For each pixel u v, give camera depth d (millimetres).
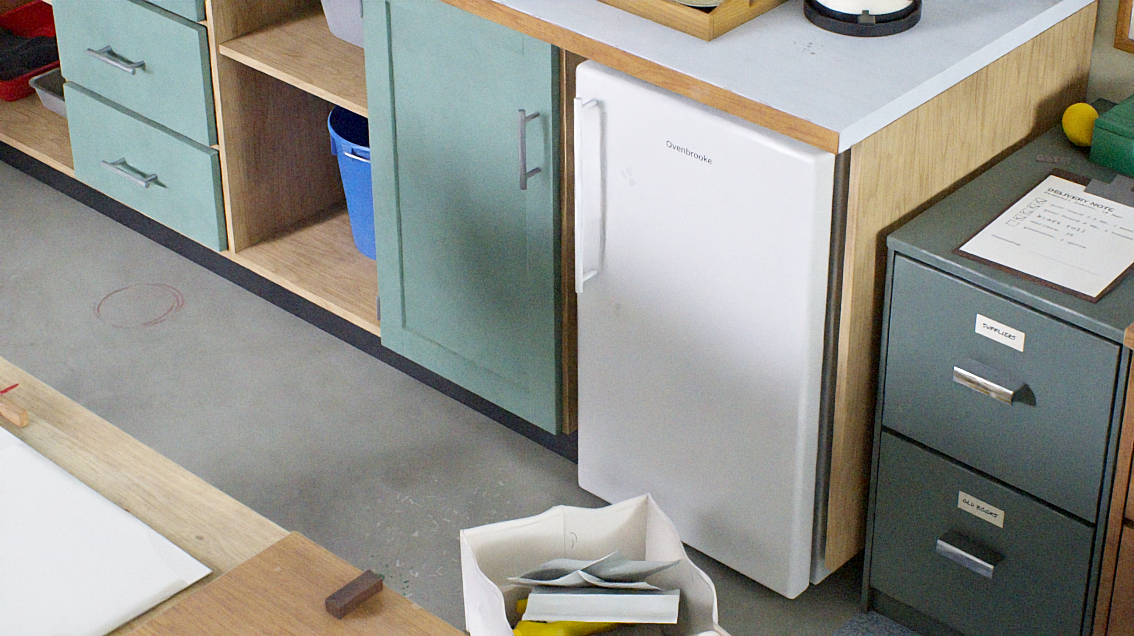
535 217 3764
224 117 4312
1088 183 3466
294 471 4053
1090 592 3355
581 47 3471
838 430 3506
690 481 3724
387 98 3907
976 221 3376
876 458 3548
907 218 3421
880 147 3286
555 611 3447
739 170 3368
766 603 3735
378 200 4039
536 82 3631
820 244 3343
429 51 3794
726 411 3597
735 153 3359
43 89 4937
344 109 4433
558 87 3626
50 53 5138
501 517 3935
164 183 4495
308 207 4574
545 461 4074
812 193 3288
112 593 2390
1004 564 3448
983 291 3265
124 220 4789
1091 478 3264
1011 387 3267
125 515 2504
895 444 3505
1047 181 3472
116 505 2529
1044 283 3220
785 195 3324
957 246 3309
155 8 4298
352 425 4172
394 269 4088
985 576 3438
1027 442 3320
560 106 3646
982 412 3357
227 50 4224
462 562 3608
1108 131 3486
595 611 3449
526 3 3557
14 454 2603
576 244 3616
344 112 4433
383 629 2315
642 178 3517
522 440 4129
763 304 3445
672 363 3640
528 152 3711
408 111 3895
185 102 4332
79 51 4516
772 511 3616
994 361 3302
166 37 4289
